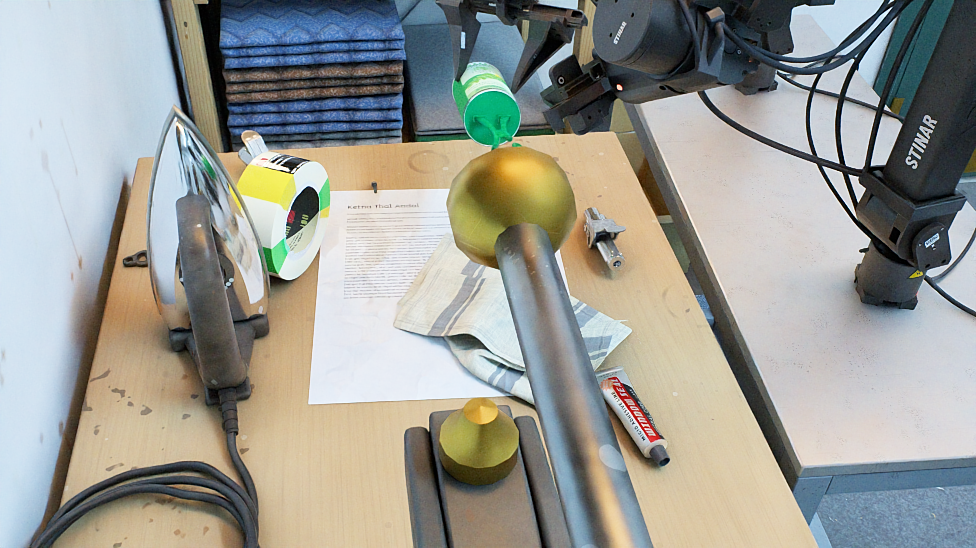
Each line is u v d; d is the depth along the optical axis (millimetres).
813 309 945
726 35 633
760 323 926
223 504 726
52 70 876
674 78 640
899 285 929
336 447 791
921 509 1790
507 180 282
